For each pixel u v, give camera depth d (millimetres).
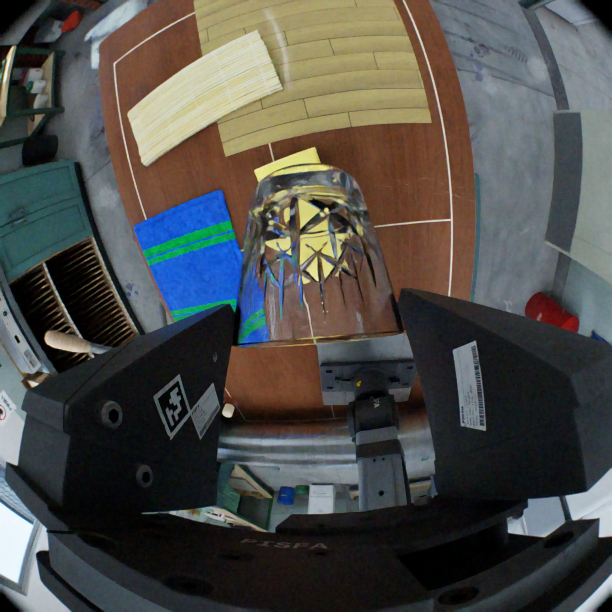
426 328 81
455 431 58
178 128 254
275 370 498
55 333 294
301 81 225
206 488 65
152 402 51
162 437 51
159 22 137
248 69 210
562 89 409
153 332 71
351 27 167
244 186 313
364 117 247
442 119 231
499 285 1208
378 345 423
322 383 471
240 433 521
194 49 187
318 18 161
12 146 495
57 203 819
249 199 323
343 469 2591
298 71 216
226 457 506
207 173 303
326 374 457
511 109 653
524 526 940
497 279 1190
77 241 1006
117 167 290
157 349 56
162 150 273
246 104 241
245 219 339
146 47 167
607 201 425
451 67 179
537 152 738
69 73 499
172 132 257
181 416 62
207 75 211
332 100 238
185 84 216
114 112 231
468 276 351
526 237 1020
